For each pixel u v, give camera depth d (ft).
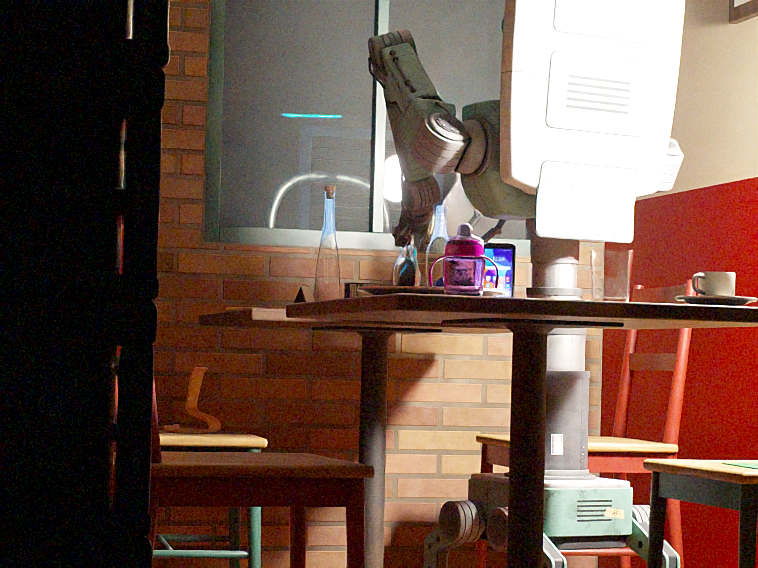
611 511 12.703
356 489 10.334
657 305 10.115
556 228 12.718
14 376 1.711
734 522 14.433
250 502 10.180
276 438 16.367
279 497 10.232
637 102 12.978
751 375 14.244
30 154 1.719
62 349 1.725
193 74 16.281
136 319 1.716
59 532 1.693
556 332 12.904
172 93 16.227
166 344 16.141
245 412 16.302
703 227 15.173
